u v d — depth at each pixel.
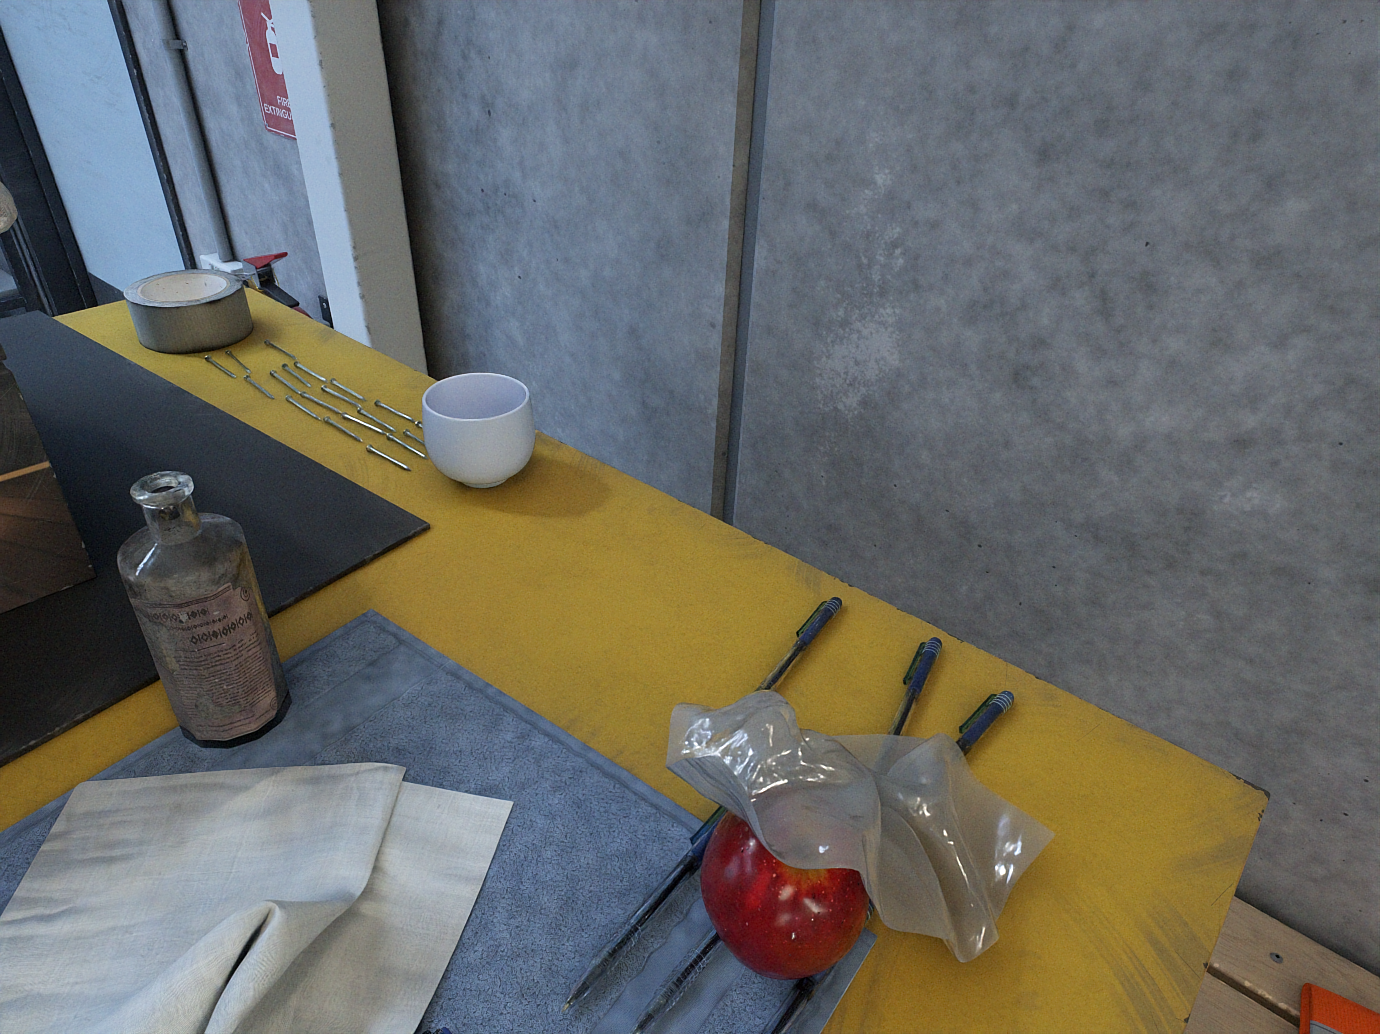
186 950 0.405
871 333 0.969
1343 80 0.646
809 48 0.883
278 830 0.457
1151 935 0.437
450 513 0.698
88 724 0.514
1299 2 0.644
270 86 1.492
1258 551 0.812
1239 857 0.475
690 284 1.101
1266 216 0.706
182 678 0.468
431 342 1.512
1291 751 0.870
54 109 2.334
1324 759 0.853
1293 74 0.662
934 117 0.834
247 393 0.841
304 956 0.405
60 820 0.458
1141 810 0.496
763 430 1.124
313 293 1.693
